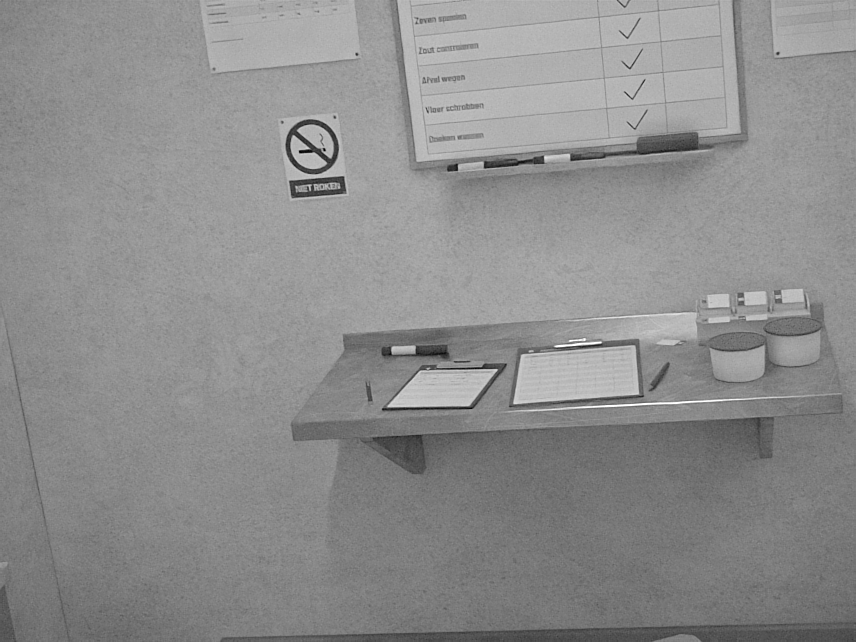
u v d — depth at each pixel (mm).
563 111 2766
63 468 3178
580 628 3077
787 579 2968
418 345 2884
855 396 2838
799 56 2679
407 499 3061
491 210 2857
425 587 3111
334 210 2911
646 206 2803
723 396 2459
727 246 2799
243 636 3220
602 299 2869
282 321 2996
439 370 2762
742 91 2696
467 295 2914
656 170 2781
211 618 3221
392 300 2943
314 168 2889
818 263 2778
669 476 2949
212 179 2935
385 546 3100
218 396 3067
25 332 3101
